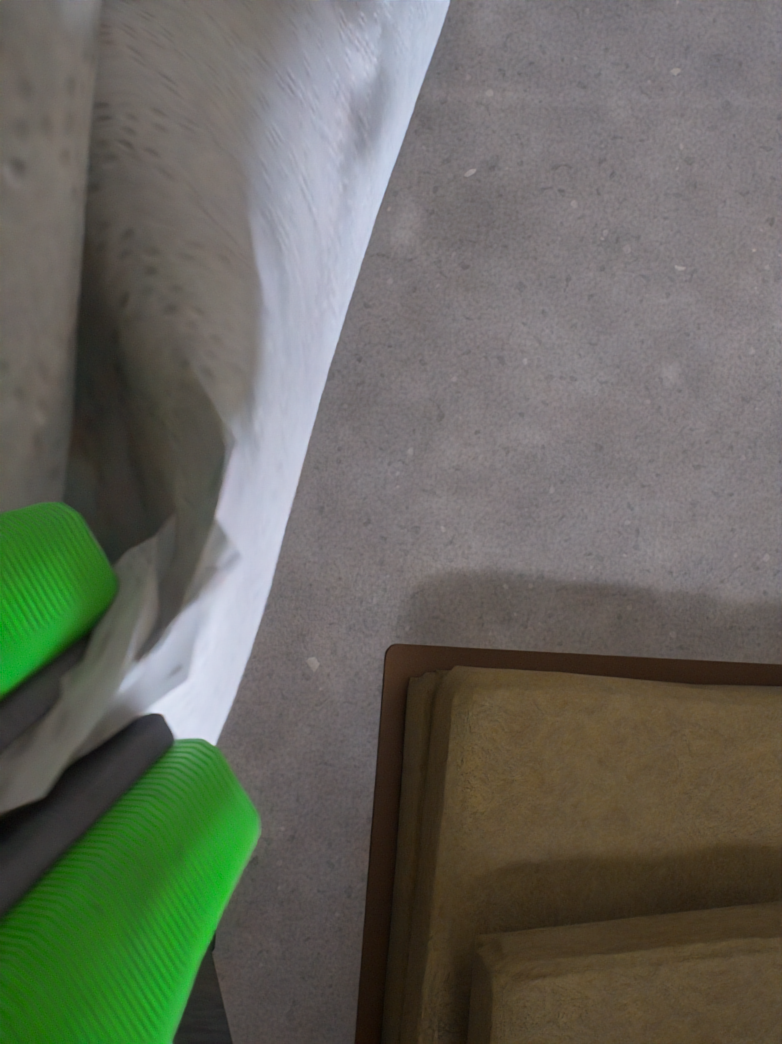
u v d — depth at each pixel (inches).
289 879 47.25
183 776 2.41
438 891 44.80
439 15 8.93
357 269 6.84
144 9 4.50
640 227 49.27
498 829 44.95
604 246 49.02
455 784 44.81
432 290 47.86
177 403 2.91
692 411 49.75
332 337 5.88
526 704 45.07
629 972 42.71
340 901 47.60
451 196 47.94
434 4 8.59
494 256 48.26
